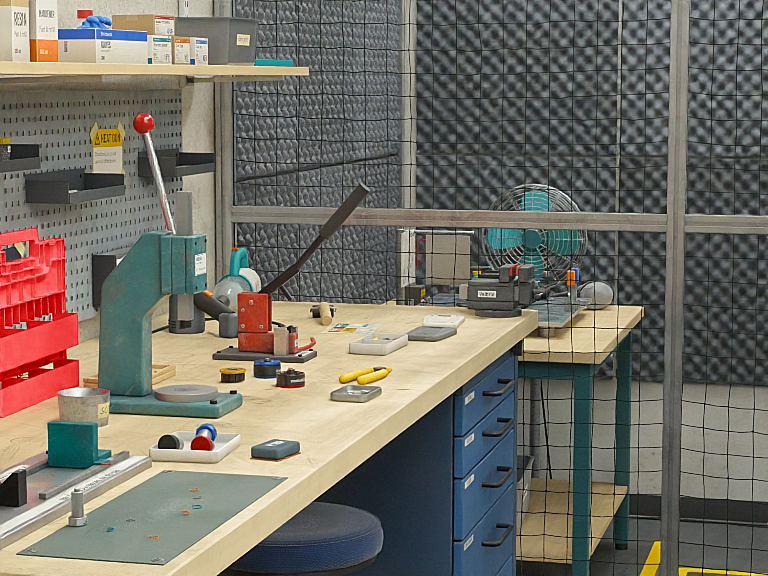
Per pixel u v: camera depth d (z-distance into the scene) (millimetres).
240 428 2756
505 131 5947
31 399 2940
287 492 2344
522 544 4827
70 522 2146
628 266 5900
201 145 4296
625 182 5865
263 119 4650
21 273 2967
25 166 3132
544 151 5913
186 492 2322
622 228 4147
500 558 3973
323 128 5156
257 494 2312
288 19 4811
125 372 2899
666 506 4195
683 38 4064
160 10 4019
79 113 3553
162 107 3975
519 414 6057
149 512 2216
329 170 5221
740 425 5876
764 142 5736
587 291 5407
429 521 3583
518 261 5683
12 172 3279
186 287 2848
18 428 2755
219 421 2812
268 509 2269
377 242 5771
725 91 5752
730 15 5719
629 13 5799
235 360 3413
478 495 3714
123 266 2879
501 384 3921
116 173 3562
